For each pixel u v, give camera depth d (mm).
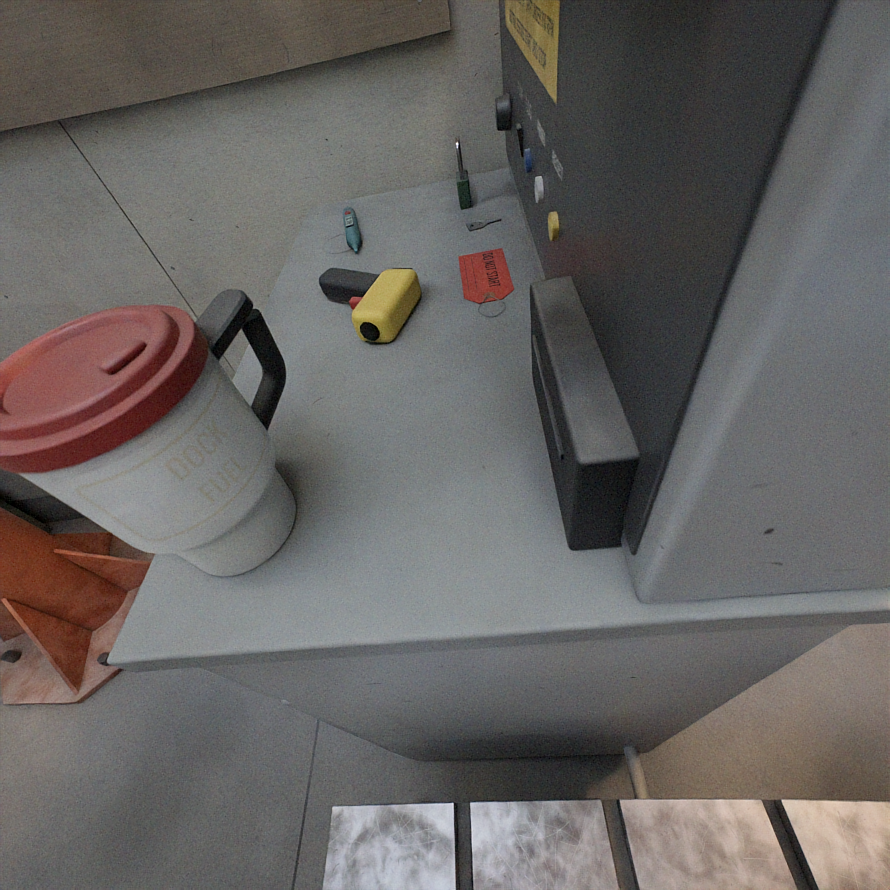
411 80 713
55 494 231
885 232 99
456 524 330
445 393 423
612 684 427
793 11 93
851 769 889
